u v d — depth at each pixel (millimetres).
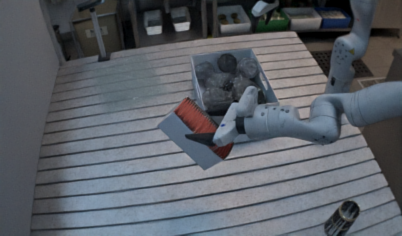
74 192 957
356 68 2673
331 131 581
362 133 1965
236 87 1122
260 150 1057
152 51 1462
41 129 1120
